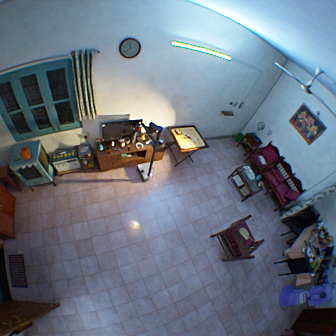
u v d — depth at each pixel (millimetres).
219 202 3156
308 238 2235
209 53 2001
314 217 2502
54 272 1586
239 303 1915
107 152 2507
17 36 713
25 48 887
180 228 2628
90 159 2563
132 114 2551
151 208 2723
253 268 2390
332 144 2158
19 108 1419
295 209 2814
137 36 1454
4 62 825
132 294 1768
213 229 2755
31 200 2092
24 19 615
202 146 3072
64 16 862
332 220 2228
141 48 1620
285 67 2623
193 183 3283
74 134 2322
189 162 3609
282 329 1484
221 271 2276
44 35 913
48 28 874
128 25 1286
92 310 1432
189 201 3002
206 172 3561
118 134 2585
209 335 1487
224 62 2233
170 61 1943
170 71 2098
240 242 1928
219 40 1821
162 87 2311
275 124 3503
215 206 3074
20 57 927
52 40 1017
